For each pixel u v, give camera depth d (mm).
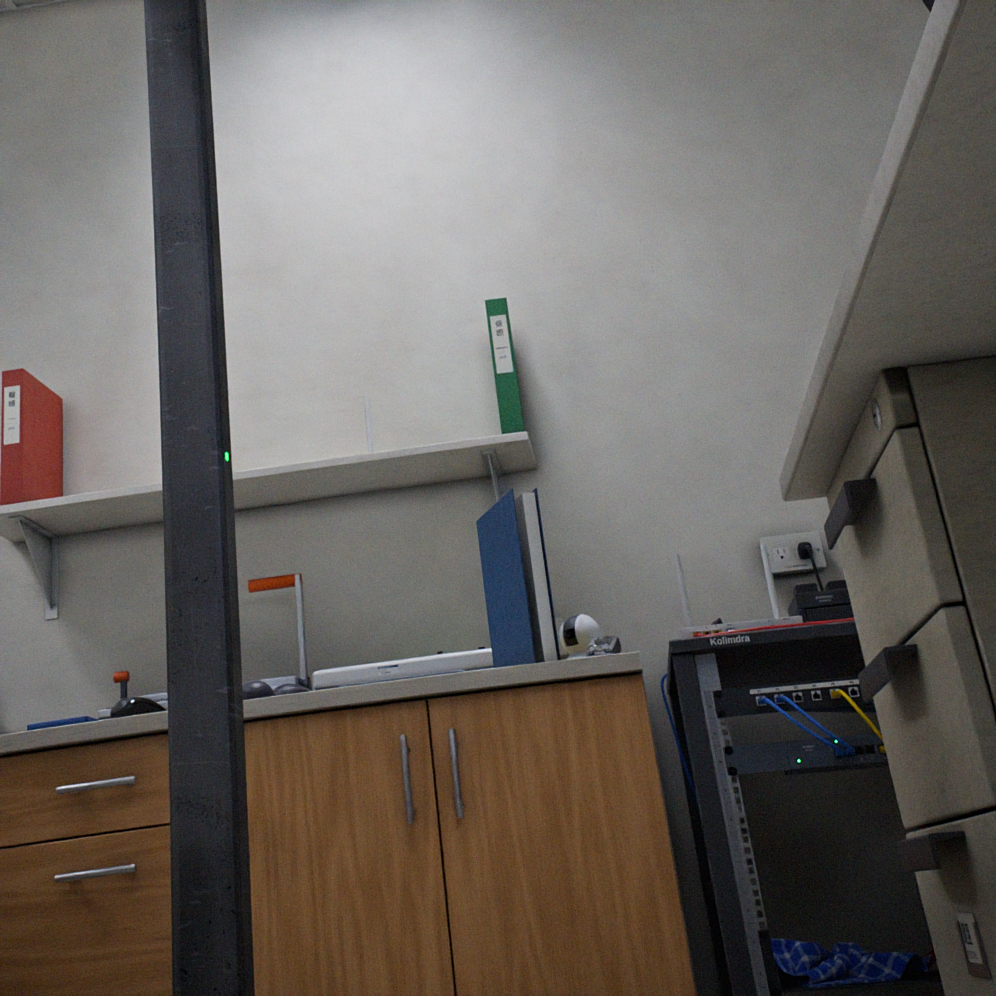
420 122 3719
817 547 3162
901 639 1273
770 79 3625
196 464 914
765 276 3444
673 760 3093
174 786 846
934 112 783
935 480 1140
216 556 891
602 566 3254
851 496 1302
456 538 3321
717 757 2552
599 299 3480
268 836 2595
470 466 3272
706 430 3331
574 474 3336
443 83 3750
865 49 3618
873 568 1342
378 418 3449
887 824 3000
